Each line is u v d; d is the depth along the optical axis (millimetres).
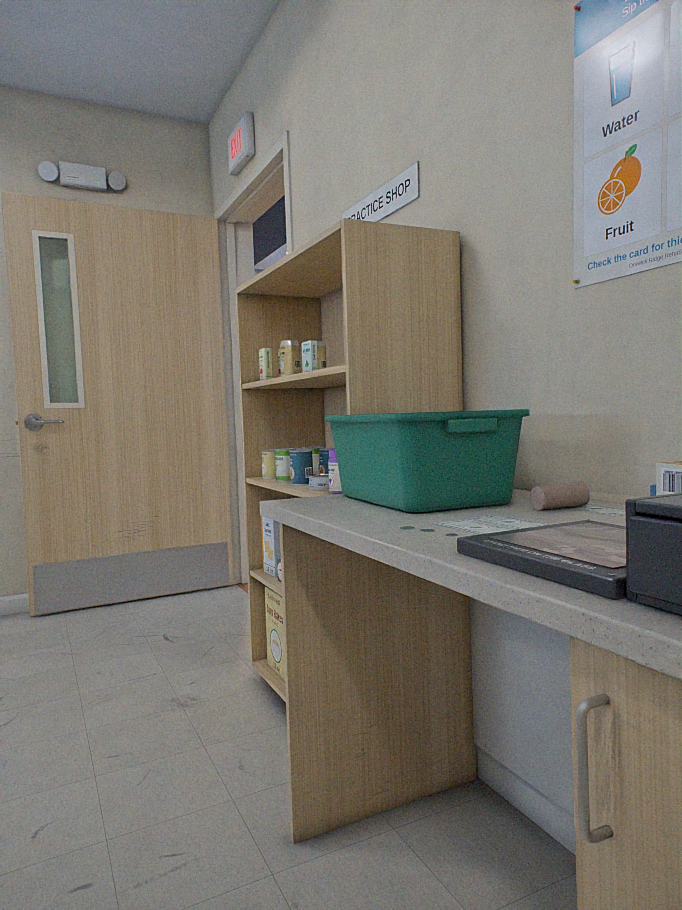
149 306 3504
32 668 2638
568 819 1457
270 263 8015
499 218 1562
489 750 1670
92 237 3367
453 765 1702
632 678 592
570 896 1329
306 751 1510
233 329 3750
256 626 2409
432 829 1541
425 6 1792
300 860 1451
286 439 2433
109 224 3401
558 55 1375
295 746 1497
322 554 1509
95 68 3168
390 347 1607
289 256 1855
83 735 2060
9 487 3387
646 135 1194
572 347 1377
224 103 3471
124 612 3347
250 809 1641
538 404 1476
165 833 1563
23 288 3235
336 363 2377
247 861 1455
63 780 1811
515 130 1499
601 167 1286
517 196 1503
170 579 3609
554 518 1106
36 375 3274
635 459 1251
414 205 1889
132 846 1523
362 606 1562
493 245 1586
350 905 1318
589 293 1329
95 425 3405
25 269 3236
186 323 3595
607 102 1267
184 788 1744
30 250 3243
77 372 3354
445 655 1678
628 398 1257
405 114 1907
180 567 3631
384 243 1588
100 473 3425
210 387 3669
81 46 2987
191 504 3646
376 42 2033
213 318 3662
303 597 1491
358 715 1569
